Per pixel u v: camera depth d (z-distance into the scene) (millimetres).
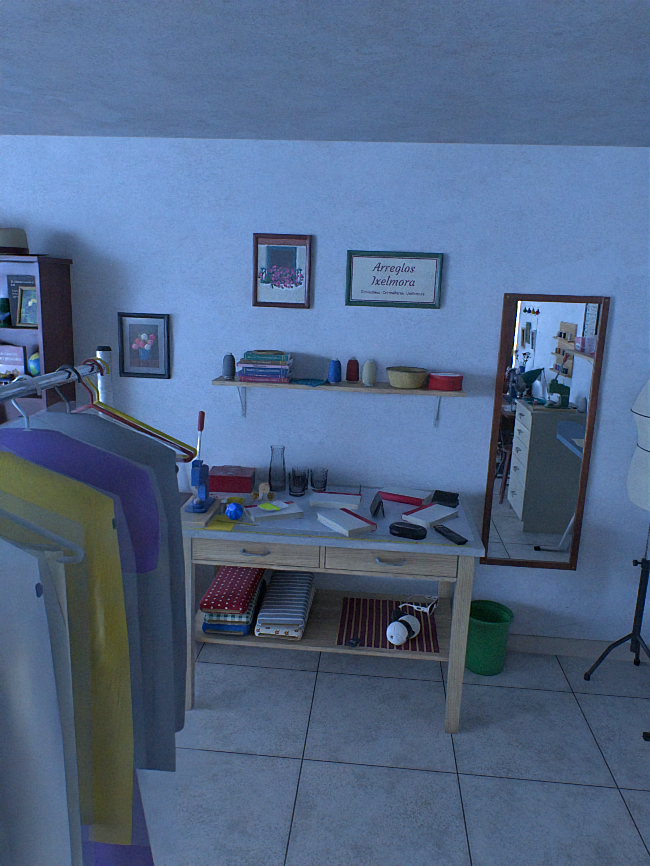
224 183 2880
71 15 1559
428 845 2076
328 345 2989
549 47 1652
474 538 2500
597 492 3024
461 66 1815
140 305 3026
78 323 3069
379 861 2012
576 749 2539
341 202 2855
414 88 2030
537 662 3128
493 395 2972
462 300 2897
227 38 1670
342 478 3116
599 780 2381
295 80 1993
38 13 1554
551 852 2066
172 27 1610
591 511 3045
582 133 2518
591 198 2764
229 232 2922
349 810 2203
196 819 2144
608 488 3016
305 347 3000
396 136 2679
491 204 2804
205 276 2972
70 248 2999
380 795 2273
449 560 2453
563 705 2808
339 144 2806
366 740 2547
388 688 2883
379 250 2883
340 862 2003
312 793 2271
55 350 2911
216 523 2557
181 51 1777
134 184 2914
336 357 2998
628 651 3163
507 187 2784
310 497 2911
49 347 2857
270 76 1963
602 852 2073
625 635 3158
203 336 3031
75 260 3008
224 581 2842
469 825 2159
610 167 2733
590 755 2509
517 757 2484
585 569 3106
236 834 2091
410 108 2256
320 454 3100
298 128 2603
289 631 2664
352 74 1917
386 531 2537
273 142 2827
